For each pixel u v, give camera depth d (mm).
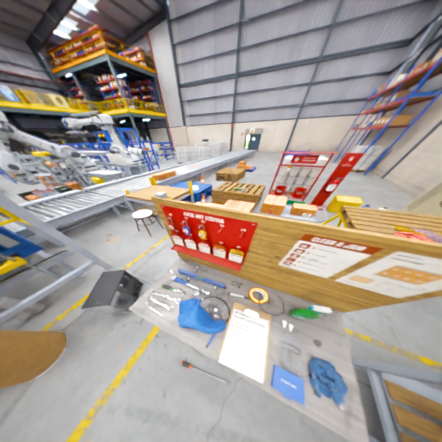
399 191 4312
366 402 966
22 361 974
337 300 705
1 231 1160
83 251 1573
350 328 1333
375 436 858
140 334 1338
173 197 2766
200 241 761
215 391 1026
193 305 781
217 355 655
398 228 1584
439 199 2340
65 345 1266
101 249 2394
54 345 1182
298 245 521
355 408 519
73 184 4819
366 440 465
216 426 902
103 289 1258
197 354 1203
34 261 2196
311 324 751
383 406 849
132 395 1021
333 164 8288
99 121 4689
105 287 1275
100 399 1009
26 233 2137
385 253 407
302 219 1686
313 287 702
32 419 944
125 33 12465
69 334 1353
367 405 955
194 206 591
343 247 448
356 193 4267
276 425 899
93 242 2565
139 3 10200
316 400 537
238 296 883
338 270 538
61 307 1576
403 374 811
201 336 719
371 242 398
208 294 897
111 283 1308
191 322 704
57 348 1196
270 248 602
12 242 1213
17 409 981
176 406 973
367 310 1464
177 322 777
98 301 1165
